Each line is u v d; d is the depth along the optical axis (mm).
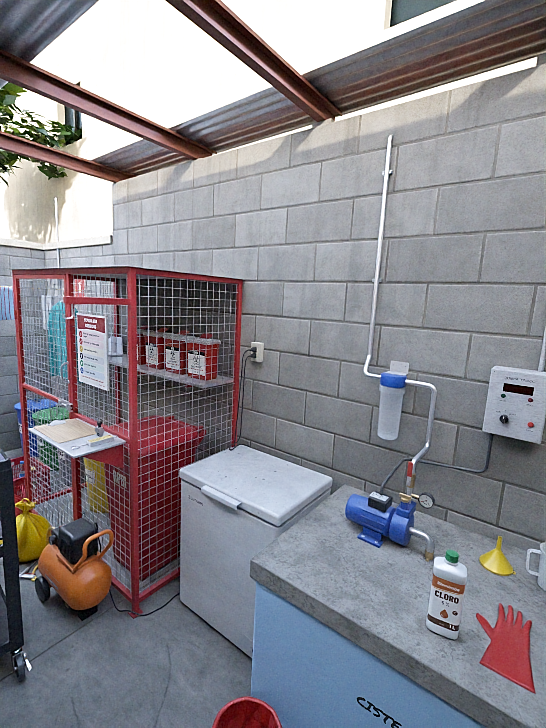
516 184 1476
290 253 2155
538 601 1304
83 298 1613
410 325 1781
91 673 1752
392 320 1831
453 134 1596
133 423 1898
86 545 1845
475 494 1680
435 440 1764
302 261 2111
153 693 1678
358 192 1872
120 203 3146
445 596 1124
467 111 1553
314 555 1484
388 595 1298
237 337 2433
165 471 2276
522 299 1501
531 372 1440
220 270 2508
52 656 1824
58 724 1540
